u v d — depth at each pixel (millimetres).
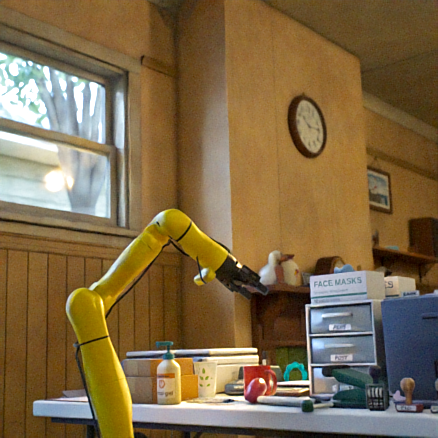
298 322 3671
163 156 3615
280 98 3880
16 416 2759
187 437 2617
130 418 1672
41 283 2931
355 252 4286
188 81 3706
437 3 3954
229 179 3444
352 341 2299
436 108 5700
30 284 2889
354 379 1683
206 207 3522
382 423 1497
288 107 3930
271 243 3633
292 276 3521
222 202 3457
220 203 3464
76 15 3292
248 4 3765
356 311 2338
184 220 1835
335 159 4252
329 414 1583
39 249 2938
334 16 4073
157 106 3631
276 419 1673
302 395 2110
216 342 3381
